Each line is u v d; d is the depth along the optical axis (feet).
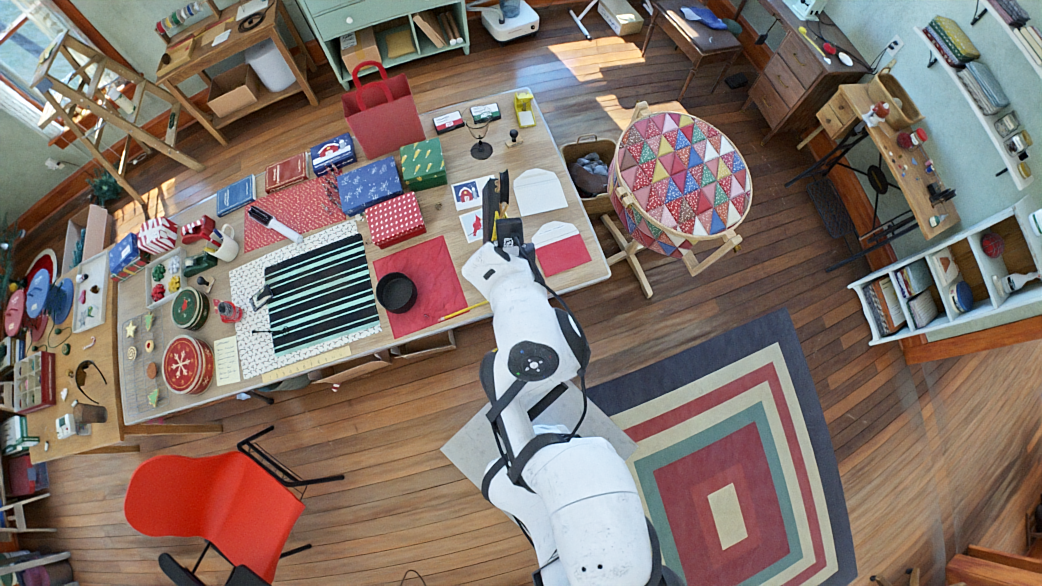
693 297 6.217
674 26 6.160
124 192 6.786
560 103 7.230
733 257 6.431
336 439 5.545
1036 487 4.769
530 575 5.037
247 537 3.790
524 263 1.995
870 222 6.181
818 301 6.236
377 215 3.645
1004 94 2.666
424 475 5.440
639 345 6.001
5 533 3.295
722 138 3.963
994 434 5.327
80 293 3.668
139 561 4.605
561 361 1.704
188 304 3.394
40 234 6.518
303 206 3.924
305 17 6.392
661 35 7.931
